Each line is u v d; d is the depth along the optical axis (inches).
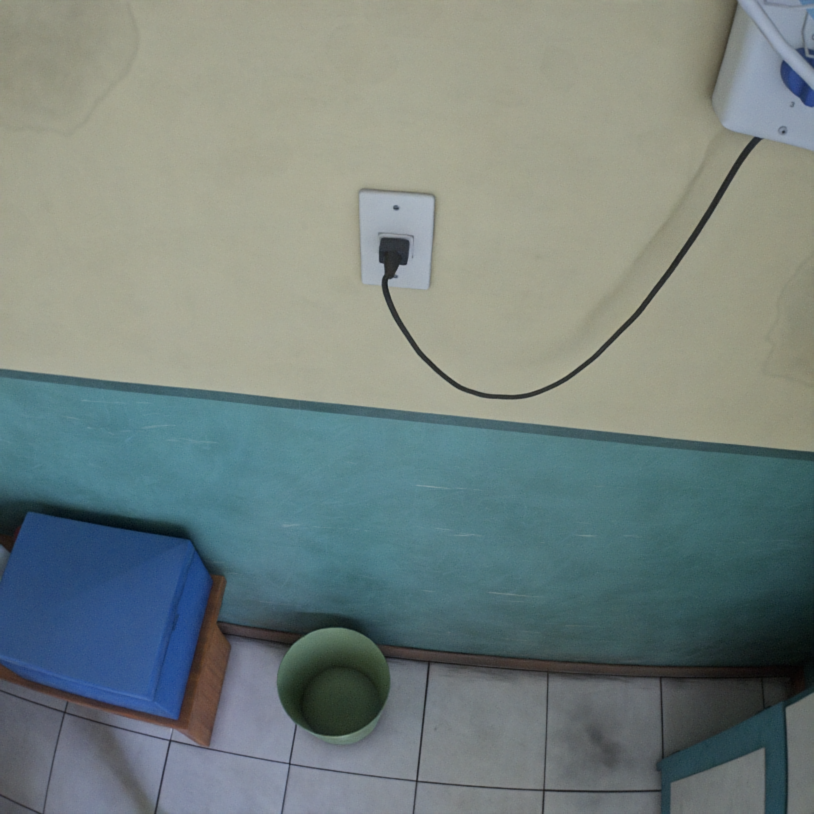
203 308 28.80
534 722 61.77
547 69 18.80
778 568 43.54
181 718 44.62
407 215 23.61
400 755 59.50
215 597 50.80
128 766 56.75
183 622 45.16
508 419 32.88
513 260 25.00
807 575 44.24
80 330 30.79
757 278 24.05
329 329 29.11
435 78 19.49
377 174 22.58
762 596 47.60
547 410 32.00
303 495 41.22
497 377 30.48
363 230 24.35
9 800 51.91
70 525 45.85
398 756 59.43
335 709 60.78
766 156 19.87
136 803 54.45
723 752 44.02
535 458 35.34
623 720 61.79
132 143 22.15
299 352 30.53
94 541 45.19
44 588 42.58
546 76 18.99
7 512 50.52
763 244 22.75
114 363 32.62
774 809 33.96
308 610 58.23
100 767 56.27
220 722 60.54
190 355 31.49
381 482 38.93
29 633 40.38
